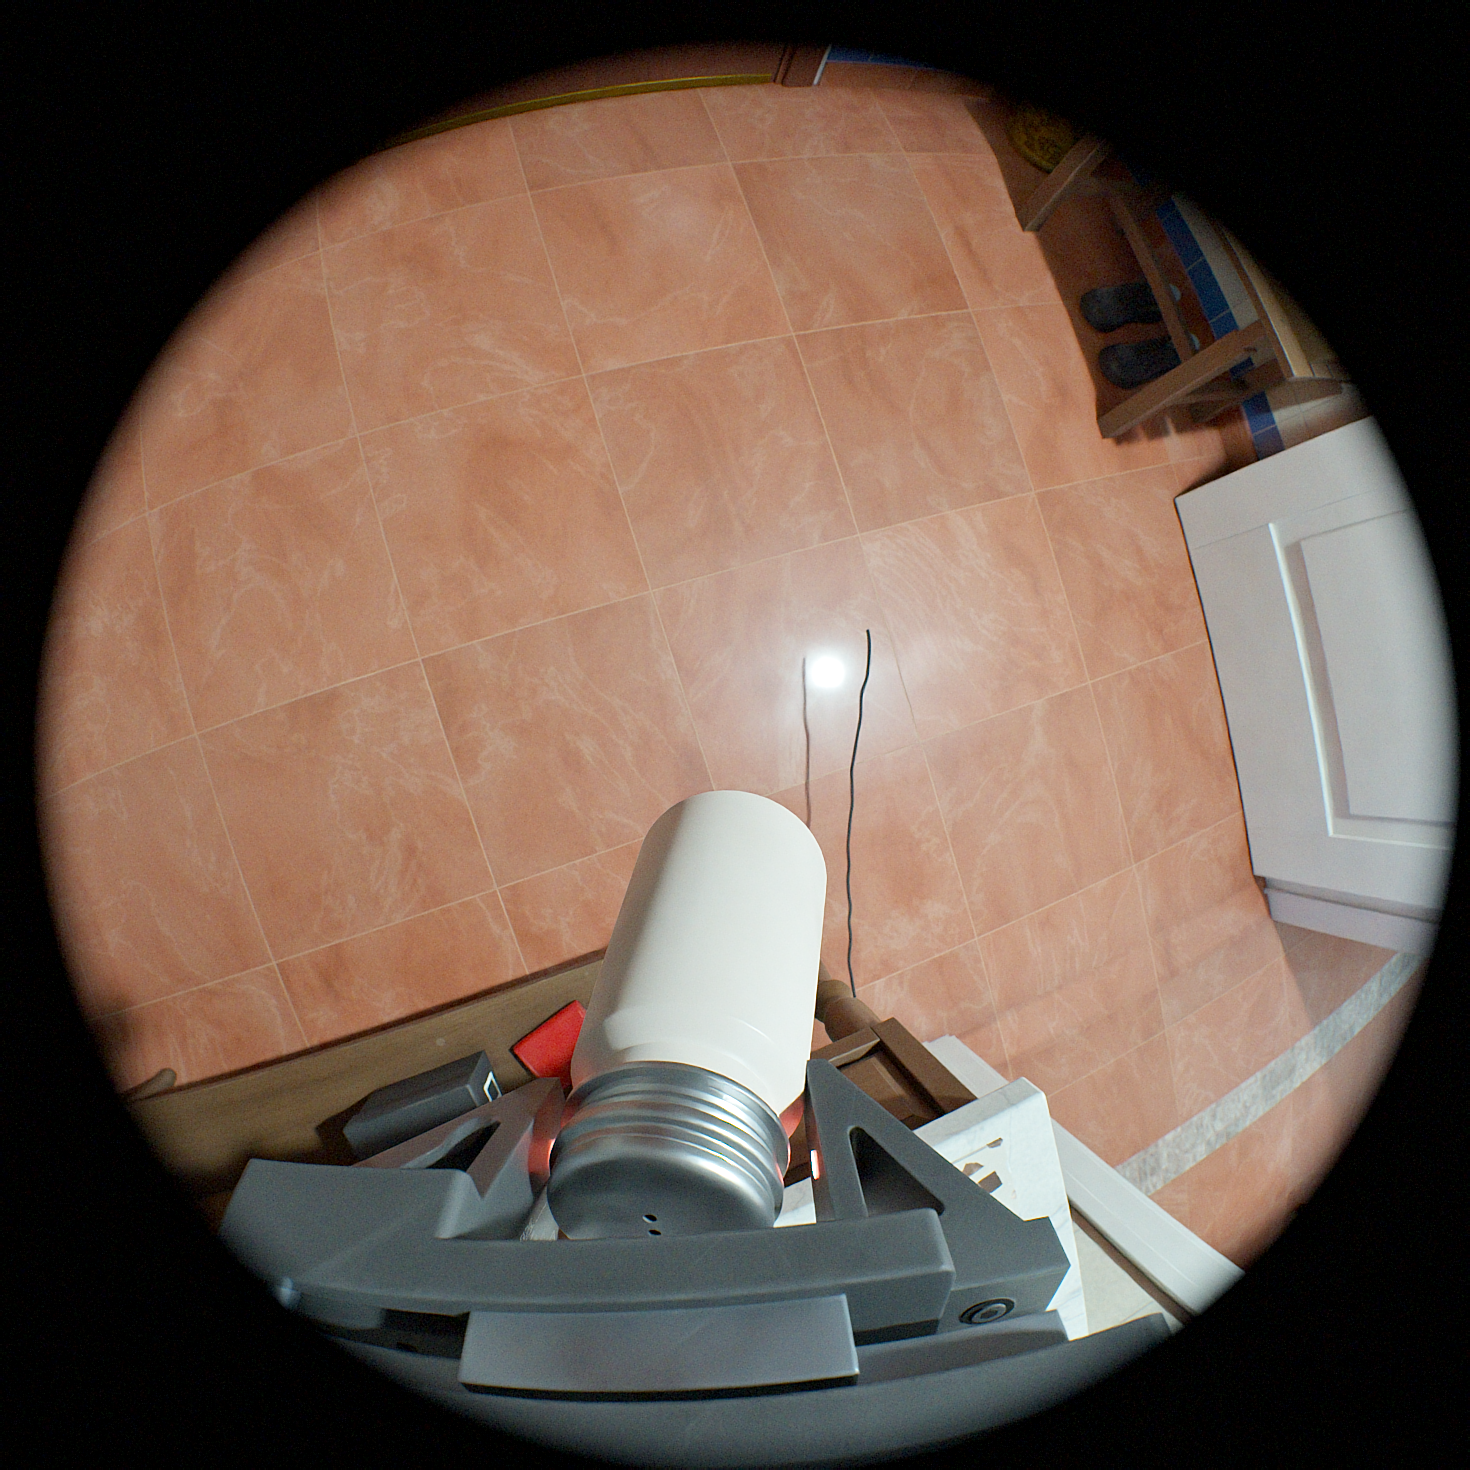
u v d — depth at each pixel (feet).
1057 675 3.979
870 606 3.727
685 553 3.513
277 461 3.077
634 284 3.433
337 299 3.108
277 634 3.101
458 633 3.286
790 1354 0.176
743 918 0.421
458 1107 2.421
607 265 3.400
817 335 3.647
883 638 3.745
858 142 3.693
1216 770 4.257
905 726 3.779
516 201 3.286
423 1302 0.184
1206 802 4.242
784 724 3.634
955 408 3.826
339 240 3.089
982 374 3.864
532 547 3.353
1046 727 3.967
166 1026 2.979
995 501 3.883
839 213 3.669
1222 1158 4.383
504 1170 0.269
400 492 3.213
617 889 3.463
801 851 0.536
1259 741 4.028
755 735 3.602
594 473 3.411
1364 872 3.423
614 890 3.460
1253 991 4.382
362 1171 0.227
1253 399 3.907
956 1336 0.189
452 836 3.293
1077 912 4.033
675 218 3.470
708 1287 0.190
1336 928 3.838
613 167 3.390
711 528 3.539
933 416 3.797
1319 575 3.297
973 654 3.861
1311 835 3.779
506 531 3.326
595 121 3.358
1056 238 3.988
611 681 3.443
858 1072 1.390
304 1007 3.142
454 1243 0.202
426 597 3.251
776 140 3.584
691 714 3.530
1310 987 4.527
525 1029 2.809
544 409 3.352
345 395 3.139
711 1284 0.191
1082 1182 2.409
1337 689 3.379
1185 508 4.084
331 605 3.154
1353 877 3.511
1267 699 3.885
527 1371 0.169
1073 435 3.999
